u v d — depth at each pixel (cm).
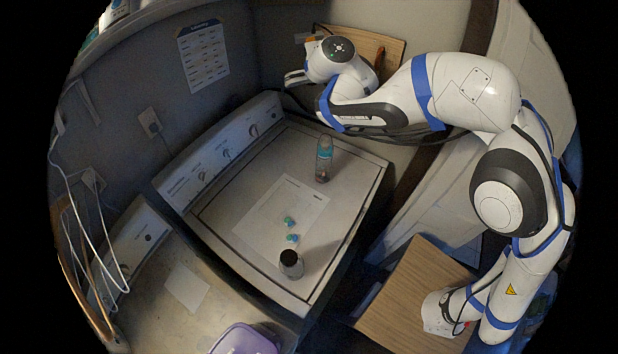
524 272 13.9
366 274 122.0
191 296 44.8
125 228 41.0
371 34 50.7
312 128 101.2
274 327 42.5
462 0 26.2
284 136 88.2
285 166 77.2
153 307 39.3
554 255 8.3
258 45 78.0
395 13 42.3
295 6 55.5
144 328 33.1
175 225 66.7
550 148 10.2
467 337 38.7
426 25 39.9
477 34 28.7
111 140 39.2
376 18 46.8
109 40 11.3
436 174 54.6
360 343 101.5
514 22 12.7
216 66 67.0
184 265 50.7
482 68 13.4
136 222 44.7
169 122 60.3
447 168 50.6
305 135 88.8
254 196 68.3
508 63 21.2
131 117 43.9
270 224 61.9
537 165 10.0
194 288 46.6
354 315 95.9
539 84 17.5
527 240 14.0
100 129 33.4
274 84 92.3
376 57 52.5
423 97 21.6
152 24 32.4
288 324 50.5
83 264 29.4
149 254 49.7
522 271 14.4
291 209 65.6
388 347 42.5
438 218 68.0
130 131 45.7
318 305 120.1
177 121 63.6
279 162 78.4
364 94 40.4
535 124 12.0
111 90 31.9
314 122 97.3
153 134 55.2
